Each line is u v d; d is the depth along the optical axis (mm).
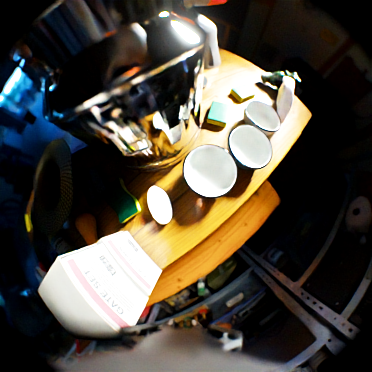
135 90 85
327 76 443
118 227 306
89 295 91
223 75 366
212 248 607
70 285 84
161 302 931
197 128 266
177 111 150
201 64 113
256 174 305
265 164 248
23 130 1756
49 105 60
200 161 301
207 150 279
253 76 363
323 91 478
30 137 1563
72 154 340
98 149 172
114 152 181
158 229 300
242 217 620
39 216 229
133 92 86
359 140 442
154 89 96
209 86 357
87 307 79
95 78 59
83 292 87
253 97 340
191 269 595
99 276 132
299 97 741
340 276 132
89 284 105
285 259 519
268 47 772
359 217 181
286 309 368
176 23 53
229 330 74
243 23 609
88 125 99
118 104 90
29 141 1539
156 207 283
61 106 63
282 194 1019
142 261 252
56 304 77
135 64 63
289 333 199
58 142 263
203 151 281
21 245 1120
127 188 320
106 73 59
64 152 253
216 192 277
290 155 1067
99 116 89
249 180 304
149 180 319
